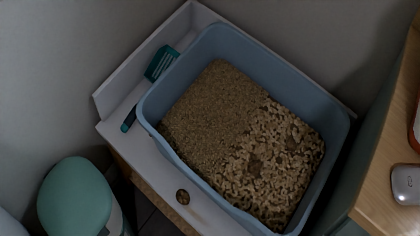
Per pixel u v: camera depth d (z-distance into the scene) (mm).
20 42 638
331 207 667
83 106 957
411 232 388
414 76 528
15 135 747
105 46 916
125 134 1016
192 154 924
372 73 806
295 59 1000
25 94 723
